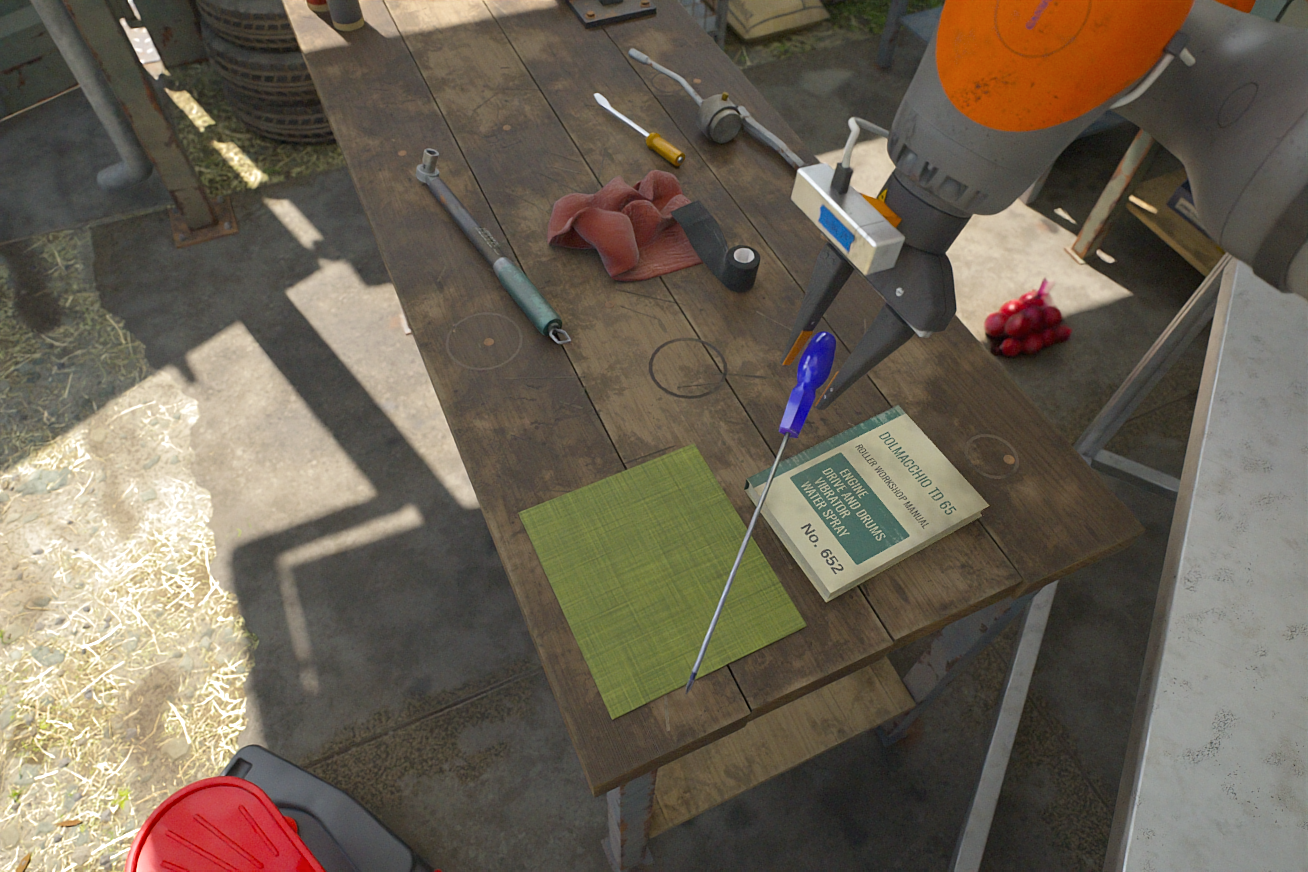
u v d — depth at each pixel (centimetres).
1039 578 91.9
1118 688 173.1
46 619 176.2
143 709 165.6
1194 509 109.7
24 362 214.8
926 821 157.6
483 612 178.9
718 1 287.3
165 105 276.4
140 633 174.4
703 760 141.6
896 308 59.6
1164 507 198.2
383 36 148.9
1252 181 45.8
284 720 165.1
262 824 119.1
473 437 100.5
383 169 128.3
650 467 98.4
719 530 93.9
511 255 118.3
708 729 81.7
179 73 287.5
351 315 226.1
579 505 95.3
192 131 269.8
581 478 97.6
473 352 108.0
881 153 271.8
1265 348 126.1
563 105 138.7
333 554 185.7
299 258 237.9
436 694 168.7
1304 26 232.7
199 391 210.3
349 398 210.3
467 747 163.1
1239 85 49.2
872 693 148.9
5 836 152.9
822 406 67.6
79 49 204.3
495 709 167.3
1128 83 49.6
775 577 90.8
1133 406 173.2
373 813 142.8
